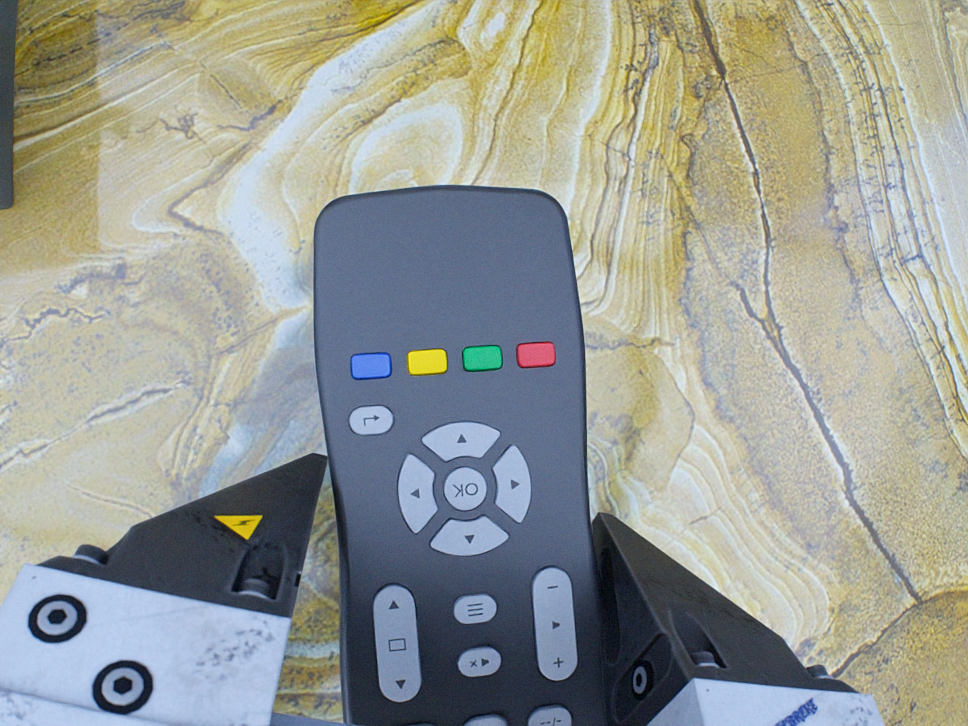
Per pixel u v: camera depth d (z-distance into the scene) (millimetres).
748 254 349
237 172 314
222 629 102
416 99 330
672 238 344
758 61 362
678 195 346
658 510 329
